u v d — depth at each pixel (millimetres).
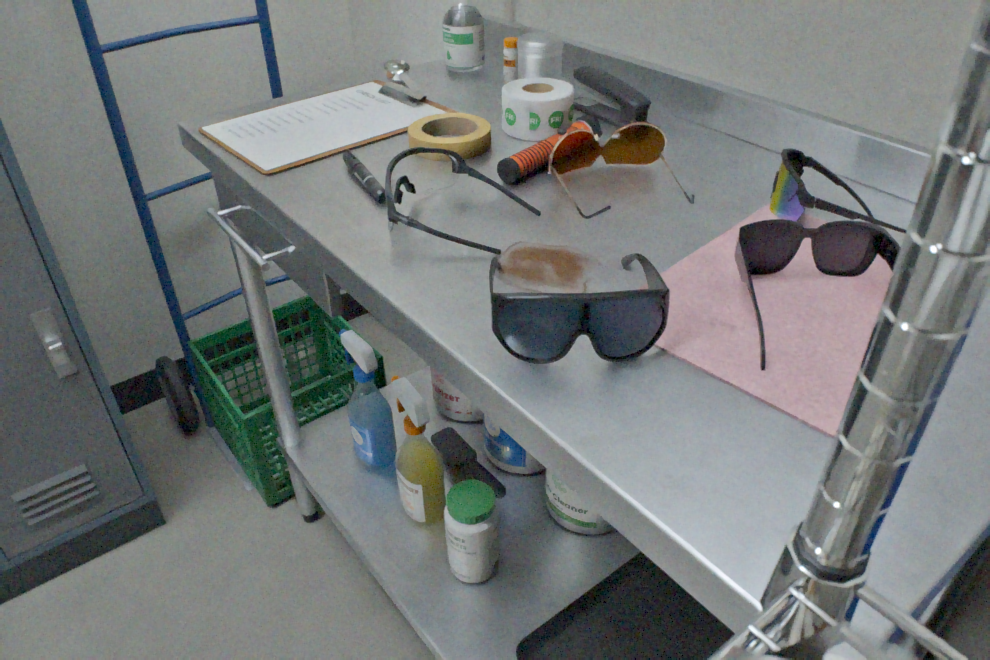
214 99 1679
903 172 834
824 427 539
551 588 1191
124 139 1395
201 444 1811
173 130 1654
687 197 850
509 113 1000
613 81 1037
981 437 532
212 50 1625
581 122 963
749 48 958
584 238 783
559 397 579
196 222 1789
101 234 1660
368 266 745
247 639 1383
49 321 1233
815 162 854
